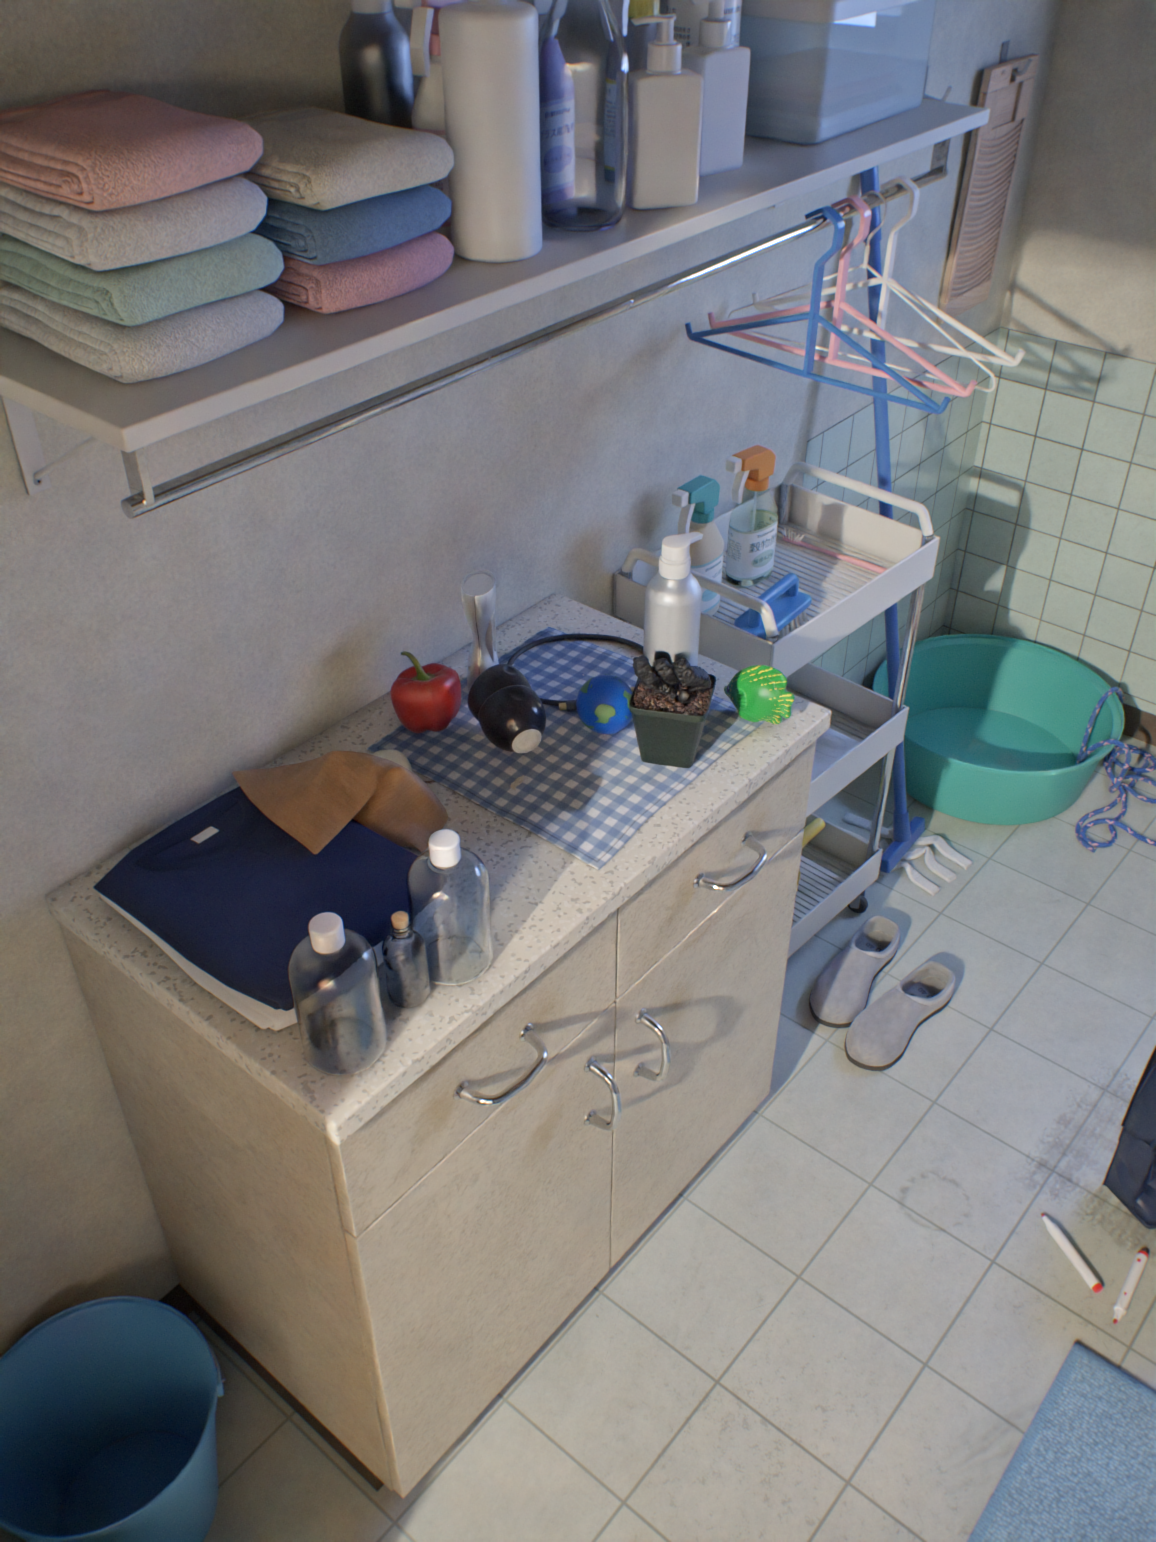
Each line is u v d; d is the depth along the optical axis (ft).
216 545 4.426
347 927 4.106
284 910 4.173
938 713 9.739
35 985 4.576
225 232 3.123
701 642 6.109
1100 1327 5.972
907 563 6.436
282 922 4.129
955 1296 6.095
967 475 9.303
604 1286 6.145
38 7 3.319
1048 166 8.059
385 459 4.872
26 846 4.313
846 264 5.399
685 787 4.879
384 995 4.073
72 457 3.598
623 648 5.634
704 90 4.486
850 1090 7.033
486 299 3.687
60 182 2.874
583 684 5.090
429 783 4.907
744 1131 6.829
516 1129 4.655
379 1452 5.057
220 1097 4.285
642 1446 5.565
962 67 6.999
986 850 8.553
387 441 4.844
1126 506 8.739
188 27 3.641
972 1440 5.577
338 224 3.404
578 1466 5.502
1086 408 8.604
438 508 5.201
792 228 4.991
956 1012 7.461
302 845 4.426
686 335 6.029
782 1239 6.333
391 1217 4.214
